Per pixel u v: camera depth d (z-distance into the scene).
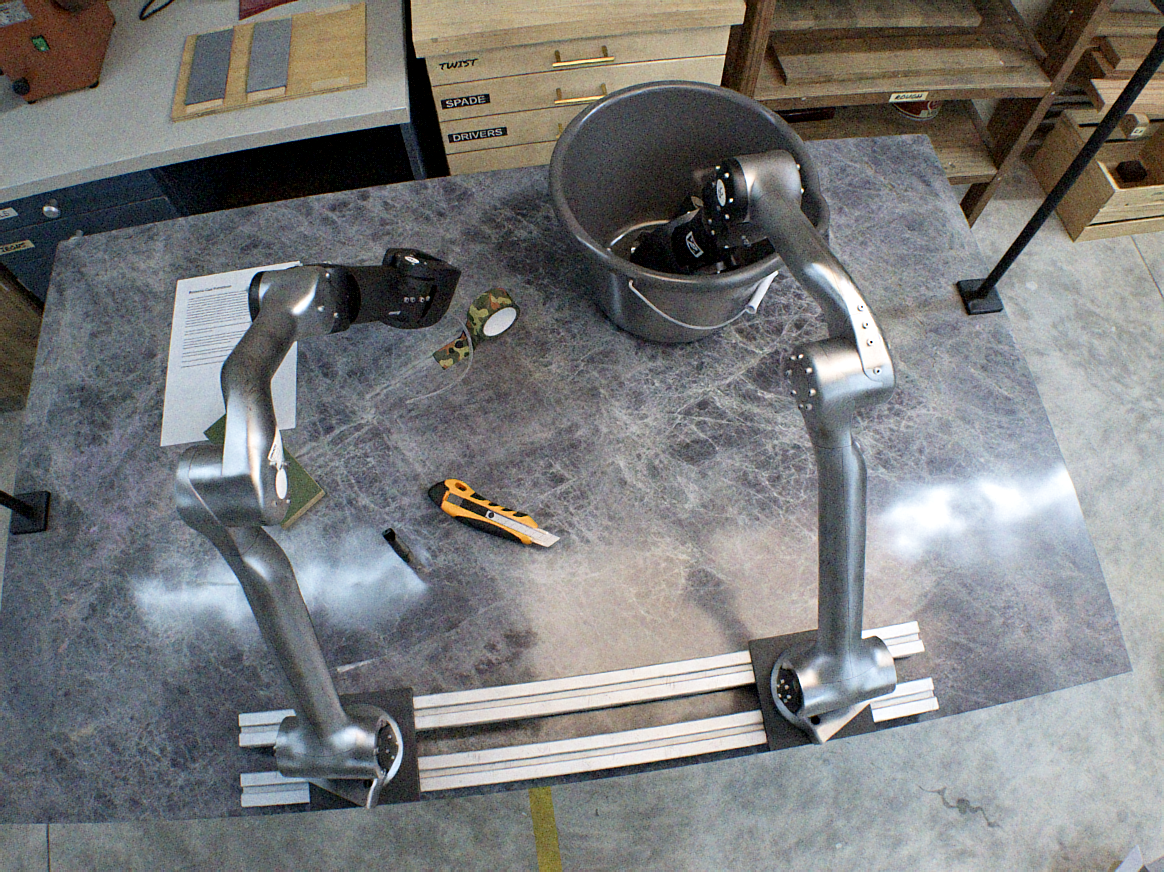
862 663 0.772
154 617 0.983
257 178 1.751
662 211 1.209
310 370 1.127
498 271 1.192
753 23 1.439
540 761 0.884
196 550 1.020
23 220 1.372
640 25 1.278
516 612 0.987
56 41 1.228
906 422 1.086
